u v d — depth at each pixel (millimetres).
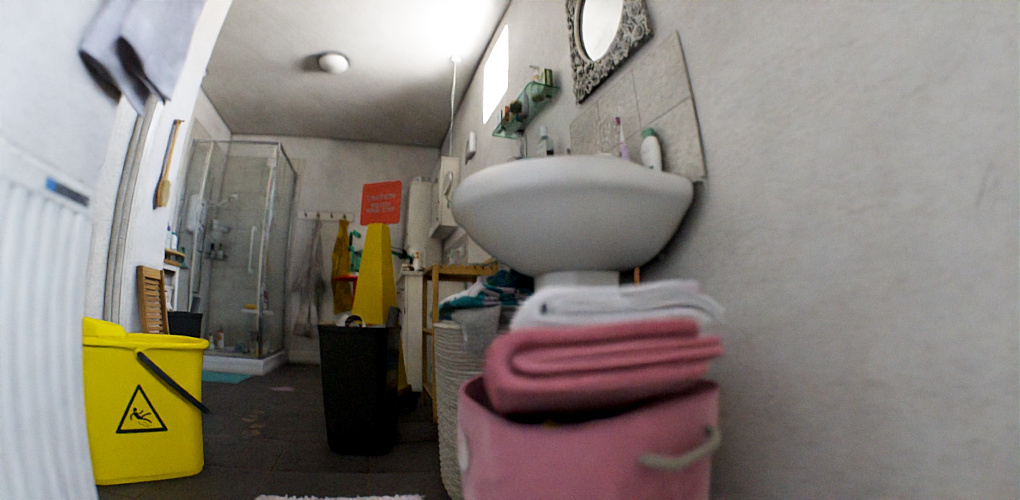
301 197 3818
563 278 854
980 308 255
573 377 393
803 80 527
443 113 3644
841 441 424
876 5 366
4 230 199
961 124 276
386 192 2144
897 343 369
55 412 259
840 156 473
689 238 817
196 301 1594
